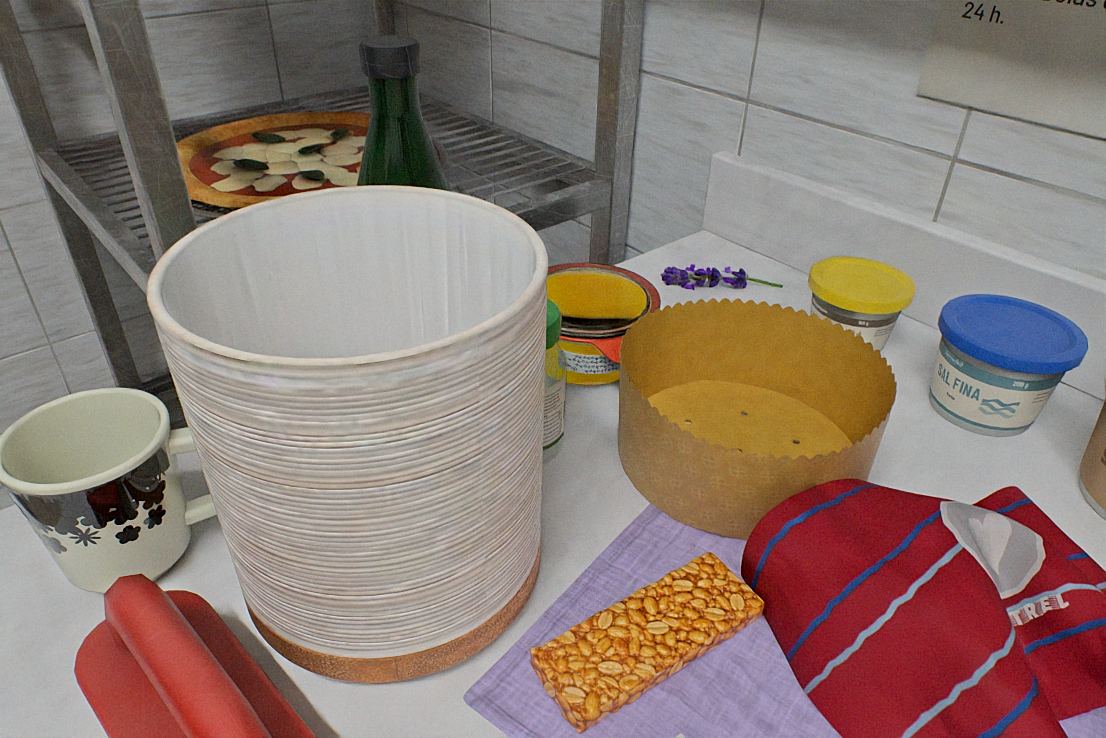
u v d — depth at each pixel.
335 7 1.167
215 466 0.316
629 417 0.475
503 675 0.382
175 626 0.303
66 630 0.400
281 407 0.275
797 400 0.565
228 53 1.099
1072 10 0.521
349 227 0.402
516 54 0.973
